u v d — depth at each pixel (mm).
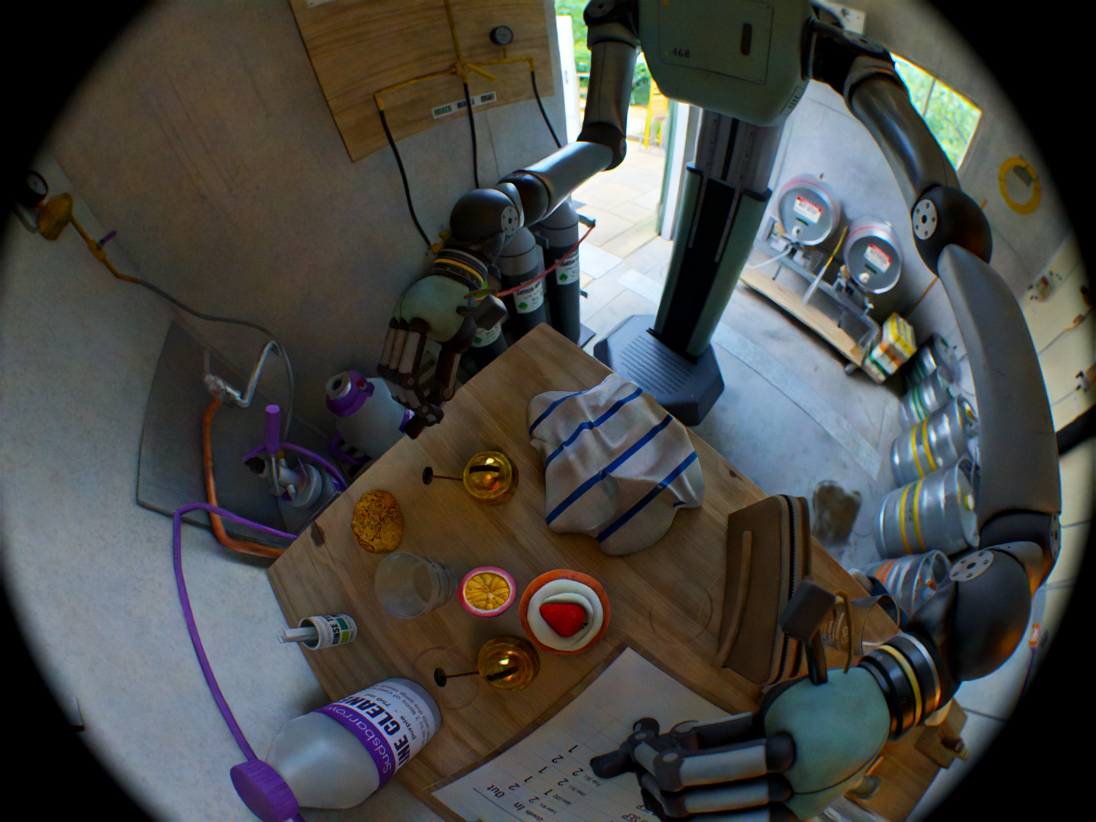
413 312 257
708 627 224
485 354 1074
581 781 152
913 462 776
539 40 465
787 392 1244
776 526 175
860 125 586
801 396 1223
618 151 419
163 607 101
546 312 1452
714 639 217
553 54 536
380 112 415
